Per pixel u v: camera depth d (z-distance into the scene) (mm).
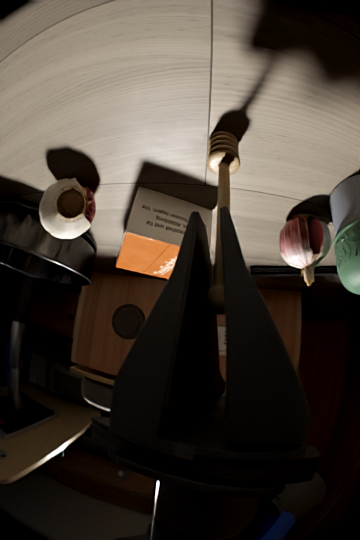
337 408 617
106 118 95
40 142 106
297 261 159
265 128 92
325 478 358
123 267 248
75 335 456
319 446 533
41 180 153
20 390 506
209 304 75
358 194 95
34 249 187
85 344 448
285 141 97
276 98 69
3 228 164
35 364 1166
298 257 154
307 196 142
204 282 75
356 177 96
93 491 579
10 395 454
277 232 210
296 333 430
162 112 92
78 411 748
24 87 53
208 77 66
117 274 505
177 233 167
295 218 161
